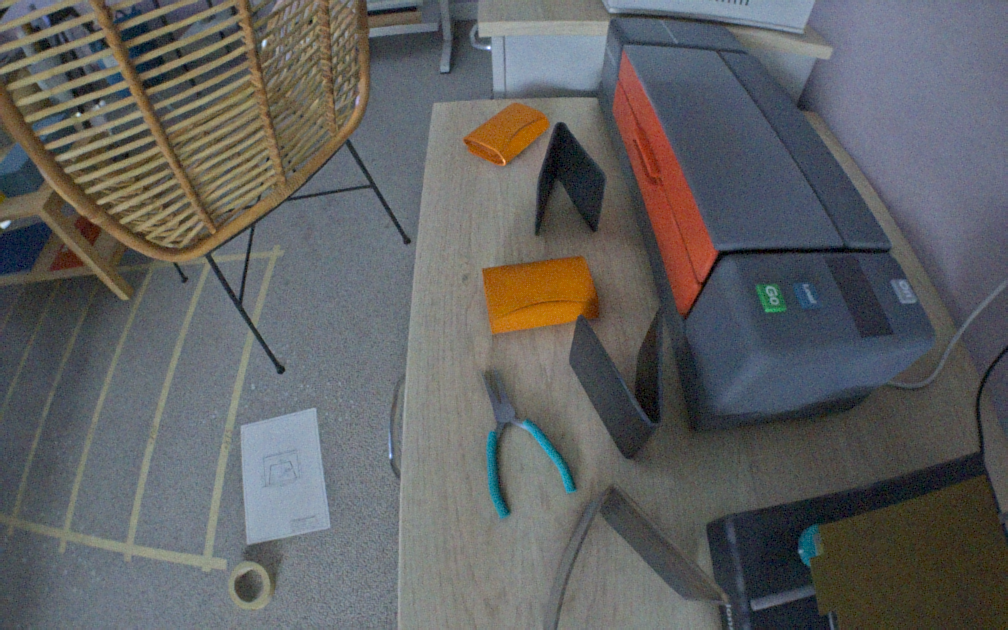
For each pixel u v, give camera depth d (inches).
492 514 14.38
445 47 78.22
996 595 8.43
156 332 46.33
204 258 52.48
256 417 41.05
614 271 19.90
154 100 78.20
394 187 58.64
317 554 34.31
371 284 49.88
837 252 13.73
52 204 35.86
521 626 12.39
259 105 26.59
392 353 45.14
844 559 9.79
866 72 23.20
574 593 12.94
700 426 14.97
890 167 22.69
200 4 77.30
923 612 8.63
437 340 18.04
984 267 16.64
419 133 65.28
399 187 58.61
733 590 11.27
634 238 20.98
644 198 19.52
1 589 28.04
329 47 29.79
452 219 21.66
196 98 76.47
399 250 52.56
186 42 19.15
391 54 80.68
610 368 13.71
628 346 17.85
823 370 11.67
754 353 11.30
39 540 31.77
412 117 67.76
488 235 21.07
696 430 15.33
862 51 23.10
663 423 16.06
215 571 32.72
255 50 22.74
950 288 18.98
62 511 33.86
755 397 12.91
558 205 22.16
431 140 25.20
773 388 12.42
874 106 23.14
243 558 33.61
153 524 34.44
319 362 44.51
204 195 34.67
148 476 36.99
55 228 37.11
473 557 13.60
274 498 36.78
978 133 15.95
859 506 11.96
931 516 10.10
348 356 44.92
